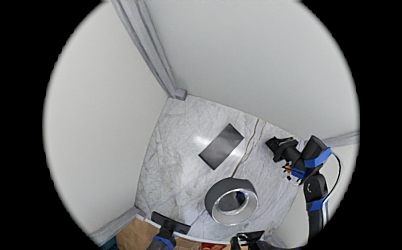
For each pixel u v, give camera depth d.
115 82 0.139
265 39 0.092
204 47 0.161
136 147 0.286
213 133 0.366
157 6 0.066
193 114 0.384
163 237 0.165
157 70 0.226
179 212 0.295
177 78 0.310
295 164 0.176
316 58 0.051
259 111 0.322
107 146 0.160
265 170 0.325
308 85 0.111
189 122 0.378
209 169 0.337
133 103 0.221
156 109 0.348
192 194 0.316
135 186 0.306
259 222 0.259
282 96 0.195
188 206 0.303
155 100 0.321
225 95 0.319
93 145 0.116
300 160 0.166
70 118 0.054
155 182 0.327
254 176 0.323
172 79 0.307
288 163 0.192
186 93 0.385
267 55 0.120
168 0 0.056
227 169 0.335
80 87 0.061
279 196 0.286
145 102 0.271
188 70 0.253
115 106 0.163
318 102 0.119
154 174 0.335
